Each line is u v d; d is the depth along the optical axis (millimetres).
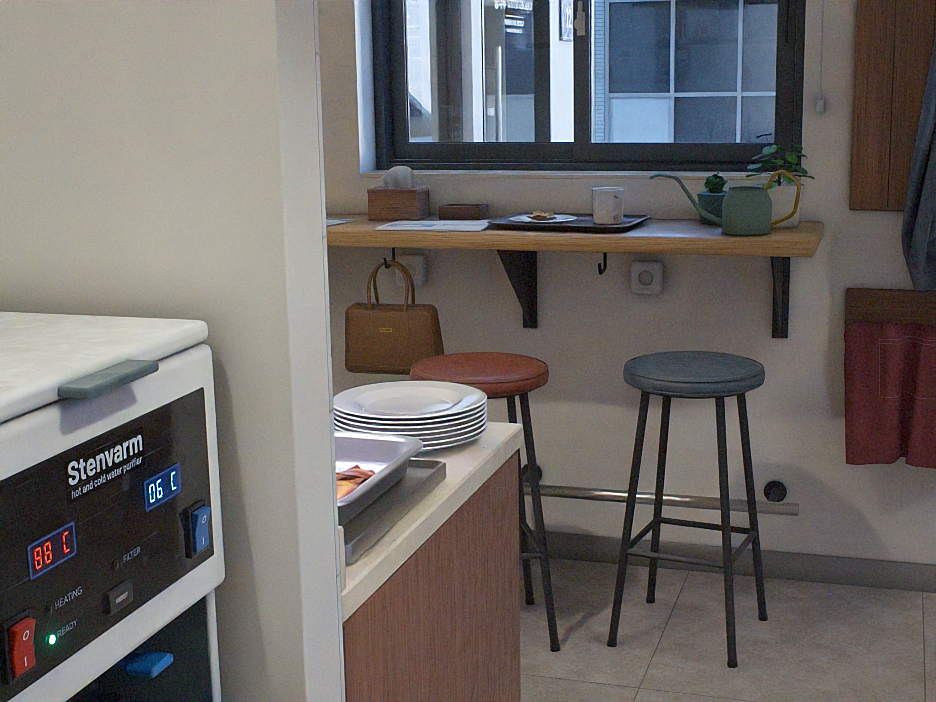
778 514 3383
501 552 1693
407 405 1686
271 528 1114
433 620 1448
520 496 3334
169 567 1019
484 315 3677
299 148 1074
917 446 3277
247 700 1156
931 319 3304
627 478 3646
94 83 1081
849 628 3243
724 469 3007
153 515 994
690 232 3173
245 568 1129
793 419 3476
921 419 3262
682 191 3446
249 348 1086
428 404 1689
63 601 888
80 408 901
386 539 1338
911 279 3257
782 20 3416
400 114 3813
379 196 3526
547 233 3205
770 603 3404
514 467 1734
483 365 3141
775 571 3563
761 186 3212
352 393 1713
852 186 3296
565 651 3149
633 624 3294
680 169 3555
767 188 3100
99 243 1109
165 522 1011
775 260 3183
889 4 3187
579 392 3638
